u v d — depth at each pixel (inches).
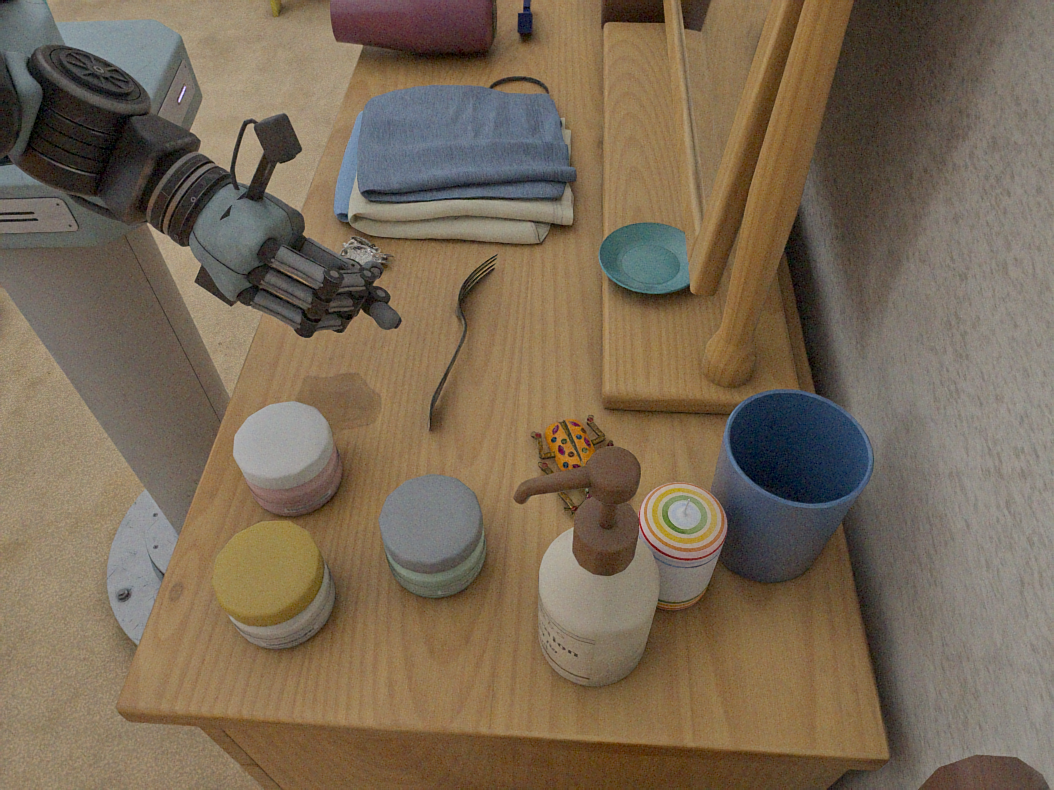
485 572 21.27
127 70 33.75
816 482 21.16
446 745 21.62
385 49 38.49
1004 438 15.71
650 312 25.99
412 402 24.92
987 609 16.07
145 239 36.66
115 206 20.74
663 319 25.78
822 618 20.33
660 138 32.05
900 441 20.54
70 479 63.54
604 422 24.32
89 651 54.73
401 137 31.81
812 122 17.34
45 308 35.09
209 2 113.90
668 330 25.48
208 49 105.60
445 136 31.96
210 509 22.62
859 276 23.93
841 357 25.20
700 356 24.77
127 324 37.11
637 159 31.20
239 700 19.27
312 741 22.18
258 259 20.38
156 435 42.64
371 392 25.19
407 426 24.34
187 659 19.92
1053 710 13.82
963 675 16.90
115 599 55.11
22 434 66.41
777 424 20.58
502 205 29.32
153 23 36.28
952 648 17.41
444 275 28.50
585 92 35.85
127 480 63.40
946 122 18.72
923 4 20.25
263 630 19.09
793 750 18.40
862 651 19.78
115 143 20.46
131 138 20.05
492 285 28.14
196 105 37.04
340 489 22.96
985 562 16.22
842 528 22.02
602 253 27.03
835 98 26.83
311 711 19.08
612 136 32.19
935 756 17.98
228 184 20.95
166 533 54.07
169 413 41.96
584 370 25.62
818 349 27.53
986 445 16.36
